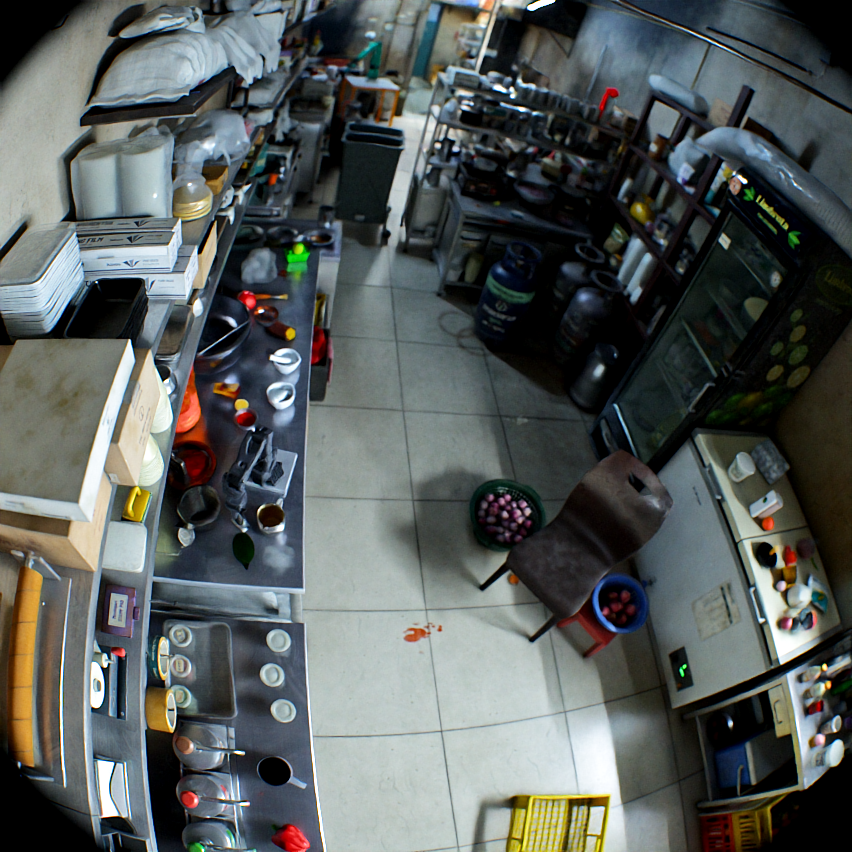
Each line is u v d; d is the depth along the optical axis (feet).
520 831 5.145
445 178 13.082
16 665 1.312
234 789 2.964
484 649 7.096
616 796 5.641
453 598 7.564
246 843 2.638
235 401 5.577
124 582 2.778
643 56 10.591
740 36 6.788
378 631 6.950
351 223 13.978
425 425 9.695
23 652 1.380
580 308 10.572
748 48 6.704
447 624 7.255
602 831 4.835
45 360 2.017
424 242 14.078
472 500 8.078
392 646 6.842
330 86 13.477
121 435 2.078
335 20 17.536
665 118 10.260
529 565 6.676
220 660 3.729
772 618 5.106
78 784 1.228
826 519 6.205
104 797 1.559
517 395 10.803
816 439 6.624
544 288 12.891
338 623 6.887
